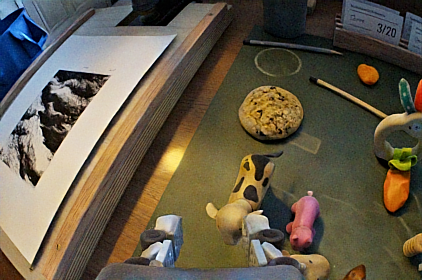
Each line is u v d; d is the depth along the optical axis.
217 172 0.279
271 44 0.381
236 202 0.193
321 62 0.353
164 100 0.315
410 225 0.205
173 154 0.301
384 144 0.237
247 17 0.448
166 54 0.363
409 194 0.223
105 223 0.258
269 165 0.210
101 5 2.327
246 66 0.366
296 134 0.291
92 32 0.464
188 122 0.324
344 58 0.353
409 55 0.304
